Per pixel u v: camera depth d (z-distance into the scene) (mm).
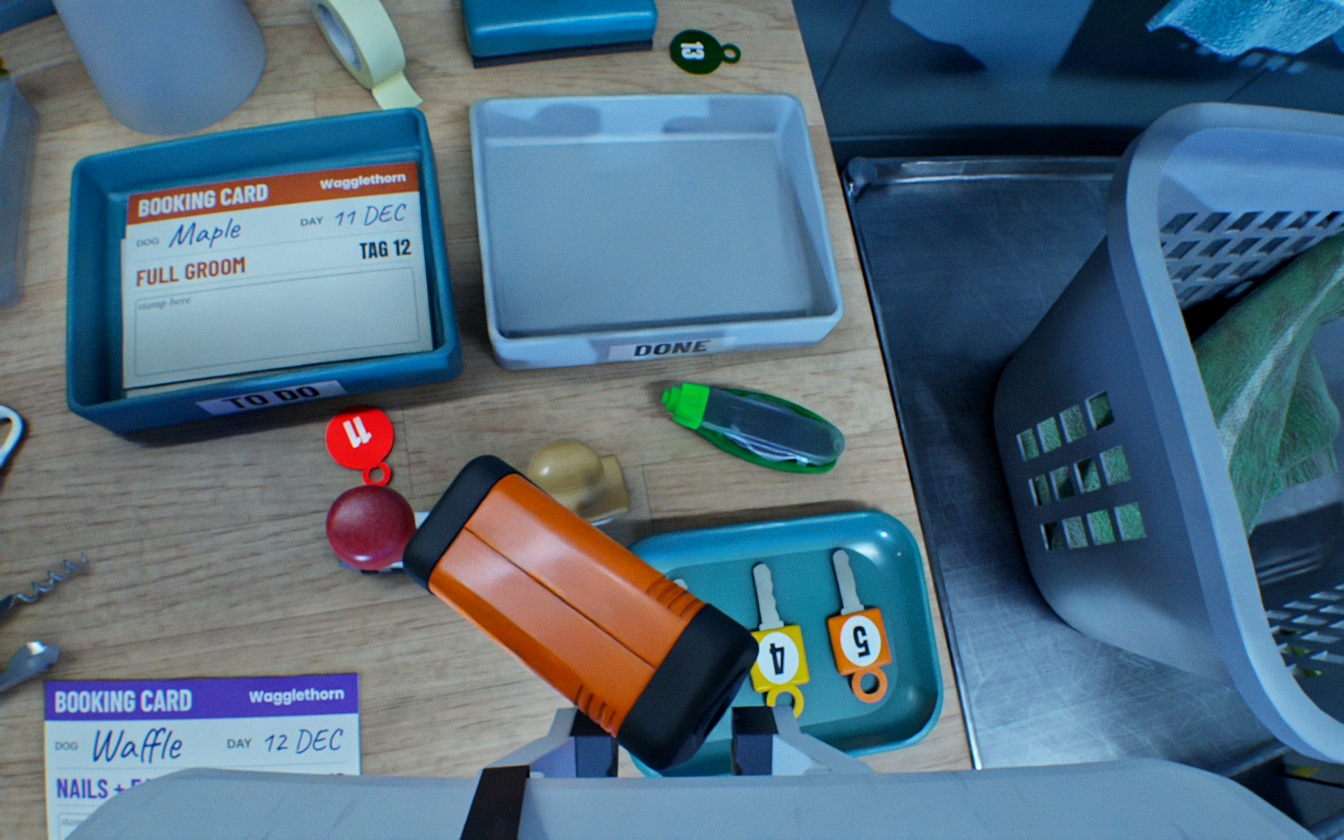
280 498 316
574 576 158
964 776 126
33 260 312
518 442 339
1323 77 623
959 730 352
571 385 348
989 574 554
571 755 158
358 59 334
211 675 297
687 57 390
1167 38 556
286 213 328
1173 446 341
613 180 364
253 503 313
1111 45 560
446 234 350
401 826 111
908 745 328
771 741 161
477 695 316
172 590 300
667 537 325
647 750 146
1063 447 475
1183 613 382
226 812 111
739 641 150
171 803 112
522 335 342
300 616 309
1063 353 454
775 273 371
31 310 308
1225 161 404
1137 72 601
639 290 356
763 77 399
